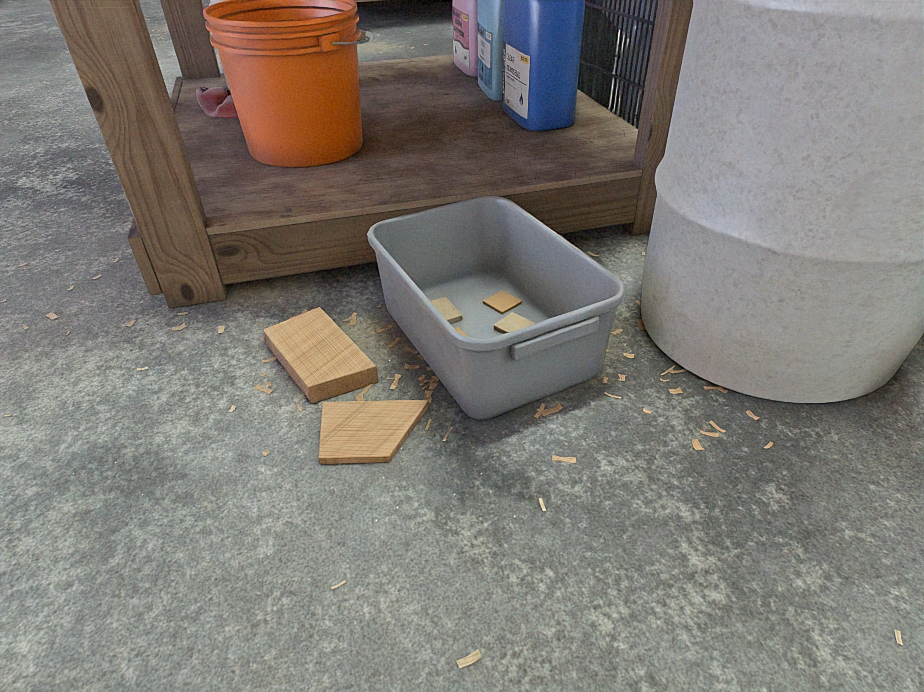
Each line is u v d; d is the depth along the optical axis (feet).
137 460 2.445
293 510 2.243
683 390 2.710
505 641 1.855
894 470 2.347
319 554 2.098
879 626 1.884
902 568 2.032
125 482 2.360
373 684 1.768
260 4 3.762
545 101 3.986
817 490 2.277
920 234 2.124
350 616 1.925
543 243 2.988
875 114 1.910
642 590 1.976
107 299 3.365
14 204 4.319
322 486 2.326
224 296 3.319
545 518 2.194
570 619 1.905
